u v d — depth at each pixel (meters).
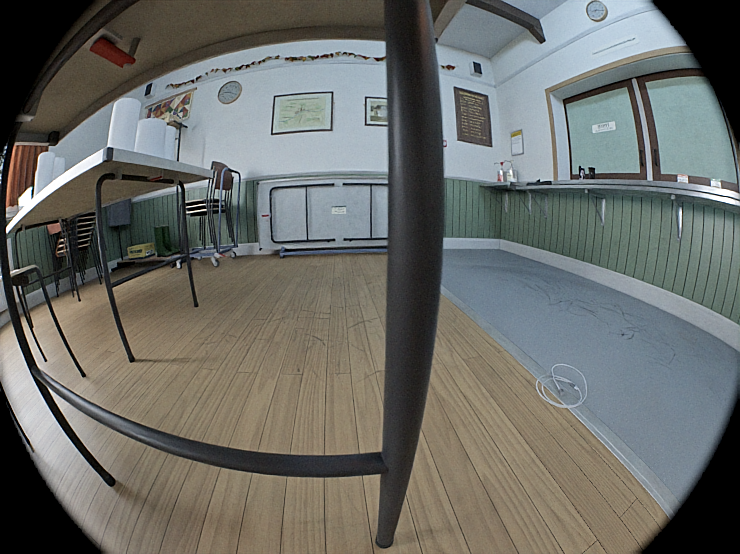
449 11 0.140
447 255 2.566
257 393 0.575
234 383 0.600
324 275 1.792
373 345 0.862
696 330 0.451
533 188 1.900
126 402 0.384
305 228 2.539
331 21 0.183
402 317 0.102
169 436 0.121
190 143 2.232
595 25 0.643
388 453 0.130
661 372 0.381
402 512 0.275
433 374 0.684
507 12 1.213
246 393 0.568
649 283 0.955
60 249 0.936
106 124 1.381
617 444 0.258
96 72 0.085
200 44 0.162
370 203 2.530
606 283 1.396
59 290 1.008
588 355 0.635
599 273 1.476
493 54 2.257
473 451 0.394
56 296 0.930
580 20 0.762
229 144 2.342
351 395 0.603
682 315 0.622
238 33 0.169
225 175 2.073
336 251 2.507
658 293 0.859
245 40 0.181
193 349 0.735
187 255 1.049
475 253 2.717
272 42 0.189
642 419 0.275
